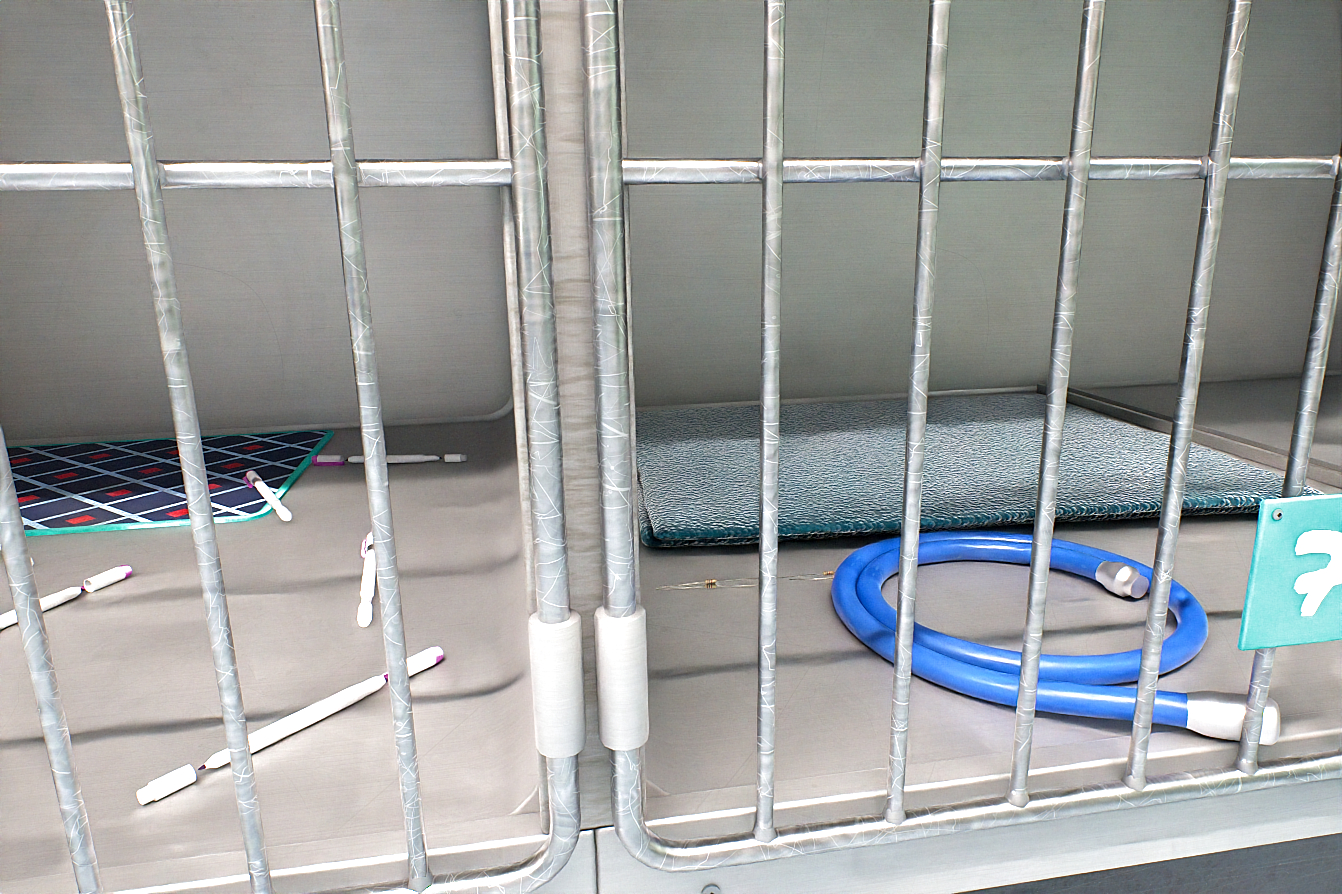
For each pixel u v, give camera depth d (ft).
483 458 2.638
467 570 1.785
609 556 0.861
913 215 3.242
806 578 1.716
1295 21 3.319
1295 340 3.671
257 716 1.264
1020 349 3.455
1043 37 3.163
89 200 2.753
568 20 0.773
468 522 2.073
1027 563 1.747
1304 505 0.987
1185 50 3.270
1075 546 1.743
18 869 0.968
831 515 1.864
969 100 3.172
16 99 2.652
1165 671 1.318
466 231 2.976
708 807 1.020
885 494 1.980
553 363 0.805
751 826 1.022
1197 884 1.469
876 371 3.370
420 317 3.020
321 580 1.747
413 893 0.917
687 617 1.556
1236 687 1.297
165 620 1.580
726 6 2.945
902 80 3.111
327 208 2.881
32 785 1.115
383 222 2.922
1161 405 3.206
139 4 2.647
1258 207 3.486
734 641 1.465
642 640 0.886
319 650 1.458
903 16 3.057
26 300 2.791
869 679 1.337
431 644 1.472
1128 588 1.574
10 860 0.982
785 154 3.103
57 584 1.749
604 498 0.847
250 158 2.804
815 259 3.217
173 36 2.684
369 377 0.782
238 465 2.572
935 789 1.056
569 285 0.830
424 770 1.132
